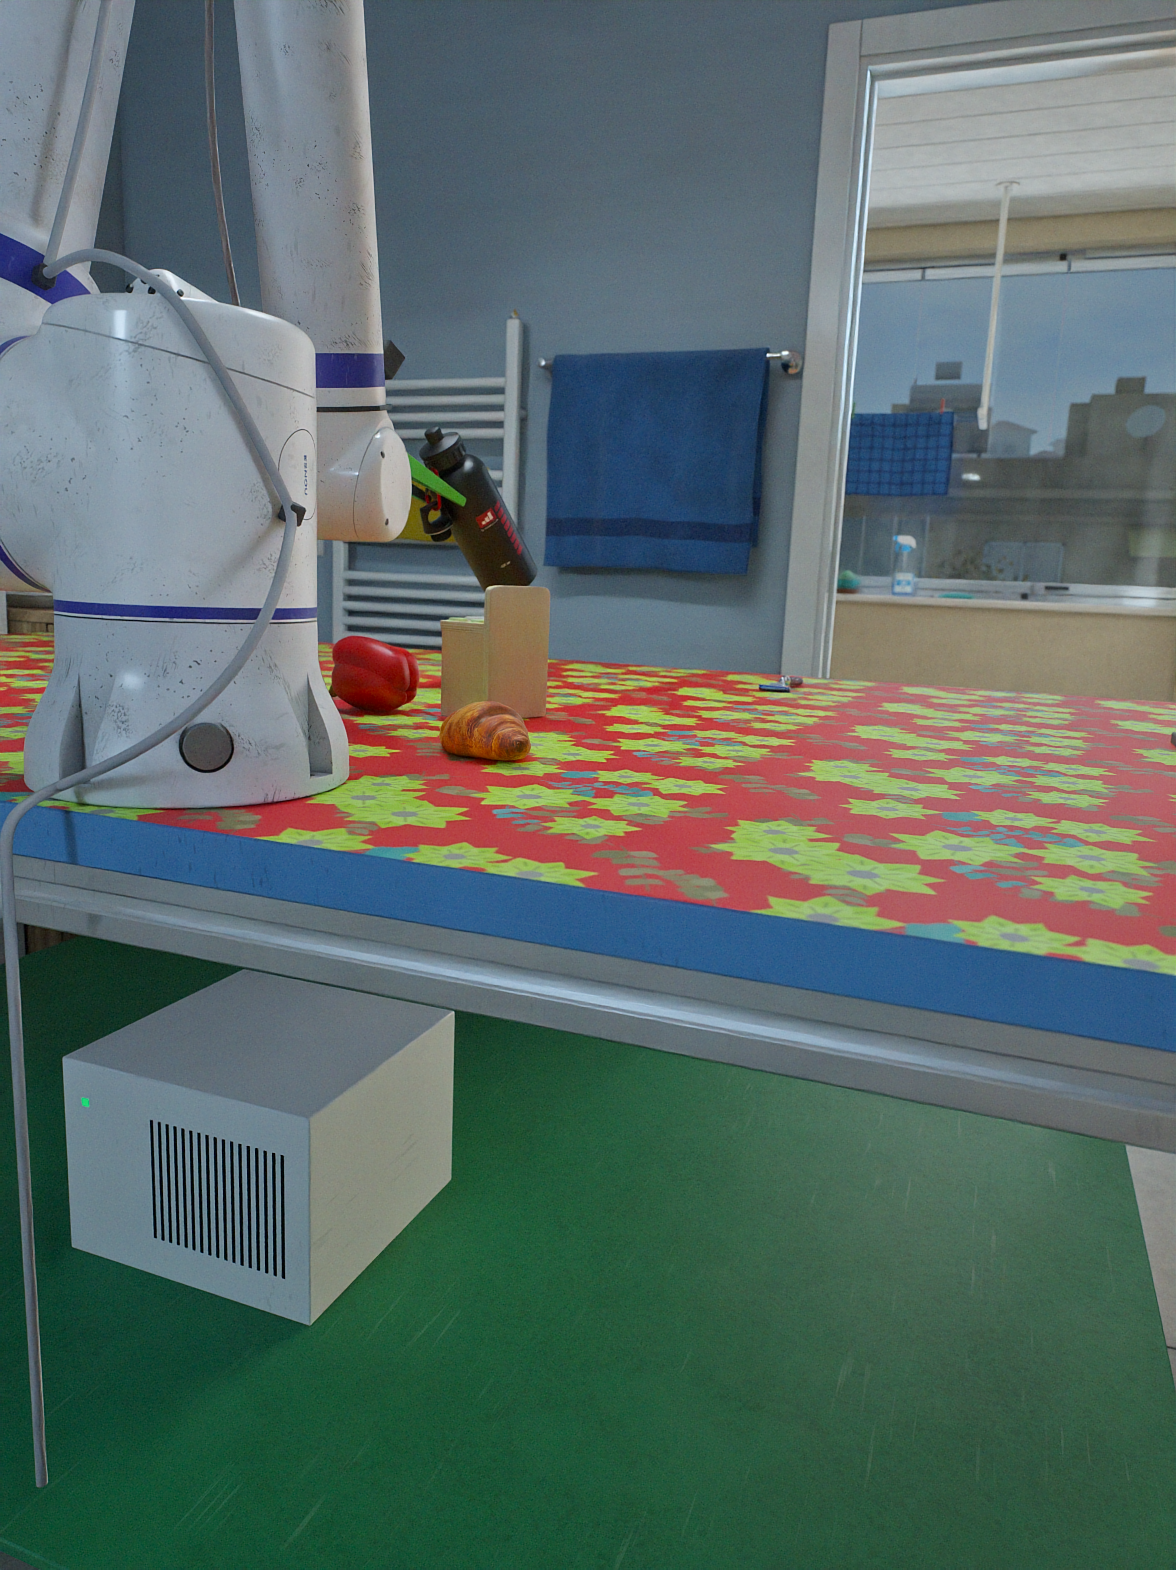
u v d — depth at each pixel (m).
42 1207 1.255
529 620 1.066
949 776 0.849
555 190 2.484
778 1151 1.448
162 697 0.625
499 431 2.541
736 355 2.307
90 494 0.614
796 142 2.287
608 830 0.619
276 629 0.658
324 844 0.561
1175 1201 1.803
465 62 2.512
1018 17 2.100
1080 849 0.621
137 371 0.597
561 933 0.512
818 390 2.337
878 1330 1.106
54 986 1.901
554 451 2.482
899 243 4.652
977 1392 1.026
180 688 0.628
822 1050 0.485
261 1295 1.094
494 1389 1.004
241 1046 1.187
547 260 2.516
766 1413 0.989
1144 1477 0.935
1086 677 4.657
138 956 2.062
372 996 1.341
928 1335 1.102
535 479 2.610
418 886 0.536
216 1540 0.837
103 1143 1.141
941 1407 1.005
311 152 0.841
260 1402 0.977
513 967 0.547
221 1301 1.108
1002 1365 1.063
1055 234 4.441
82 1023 1.755
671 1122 1.514
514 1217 1.274
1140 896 0.527
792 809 0.698
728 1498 0.895
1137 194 4.159
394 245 2.645
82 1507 0.861
